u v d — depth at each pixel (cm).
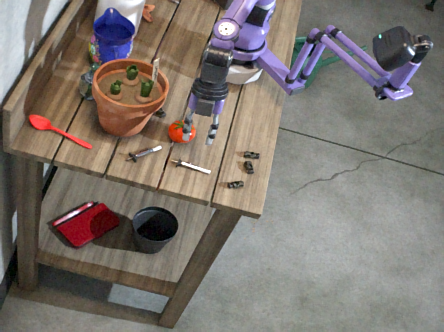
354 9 344.7
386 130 287.6
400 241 249.0
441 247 252.2
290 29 178.8
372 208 256.2
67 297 200.9
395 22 347.2
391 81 120.5
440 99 312.9
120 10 149.0
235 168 141.8
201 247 156.6
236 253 227.5
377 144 280.3
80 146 135.3
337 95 294.2
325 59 289.1
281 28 178.0
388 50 111.2
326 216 247.9
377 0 357.5
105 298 204.2
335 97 293.0
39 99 140.6
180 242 194.5
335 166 265.6
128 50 146.6
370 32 334.2
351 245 241.9
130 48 147.1
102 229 188.0
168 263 188.9
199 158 141.2
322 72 302.1
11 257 187.2
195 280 171.7
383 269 238.4
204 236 154.0
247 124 151.1
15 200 167.6
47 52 133.4
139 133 141.4
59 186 196.2
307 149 267.8
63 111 140.1
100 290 205.5
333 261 235.3
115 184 201.9
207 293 214.6
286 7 185.3
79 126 138.6
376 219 253.1
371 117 290.6
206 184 137.1
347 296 227.0
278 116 155.3
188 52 162.1
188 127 131.0
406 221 256.3
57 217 189.2
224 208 135.9
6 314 191.7
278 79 151.8
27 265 182.6
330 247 239.0
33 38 128.4
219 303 213.3
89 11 162.3
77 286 204.3
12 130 127.2
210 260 161.3
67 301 200.1
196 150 142.4
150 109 129.9
